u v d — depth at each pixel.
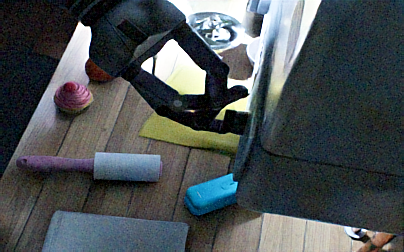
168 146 1.040
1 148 1.744
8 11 2.470
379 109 0.458
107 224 0.919
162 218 0.950
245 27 1.218
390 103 0.449
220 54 1.130
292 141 0.519
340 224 0.657
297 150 0.531
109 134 1.045
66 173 0.986
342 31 0.389
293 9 0.542
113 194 0.969
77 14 0.626
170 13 0.614
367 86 0.436
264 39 0.704
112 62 0.615
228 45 1.120
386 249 0.951
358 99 0.451
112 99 1.095
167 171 1.007
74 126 1.049
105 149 1.026
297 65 0.439
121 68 0.615
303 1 0.478
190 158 1.028
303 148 0.526
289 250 0.935
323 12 0.385
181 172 1.008
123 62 0.613
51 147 1.016
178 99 0.629
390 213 0.613
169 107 0.630
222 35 1.124
